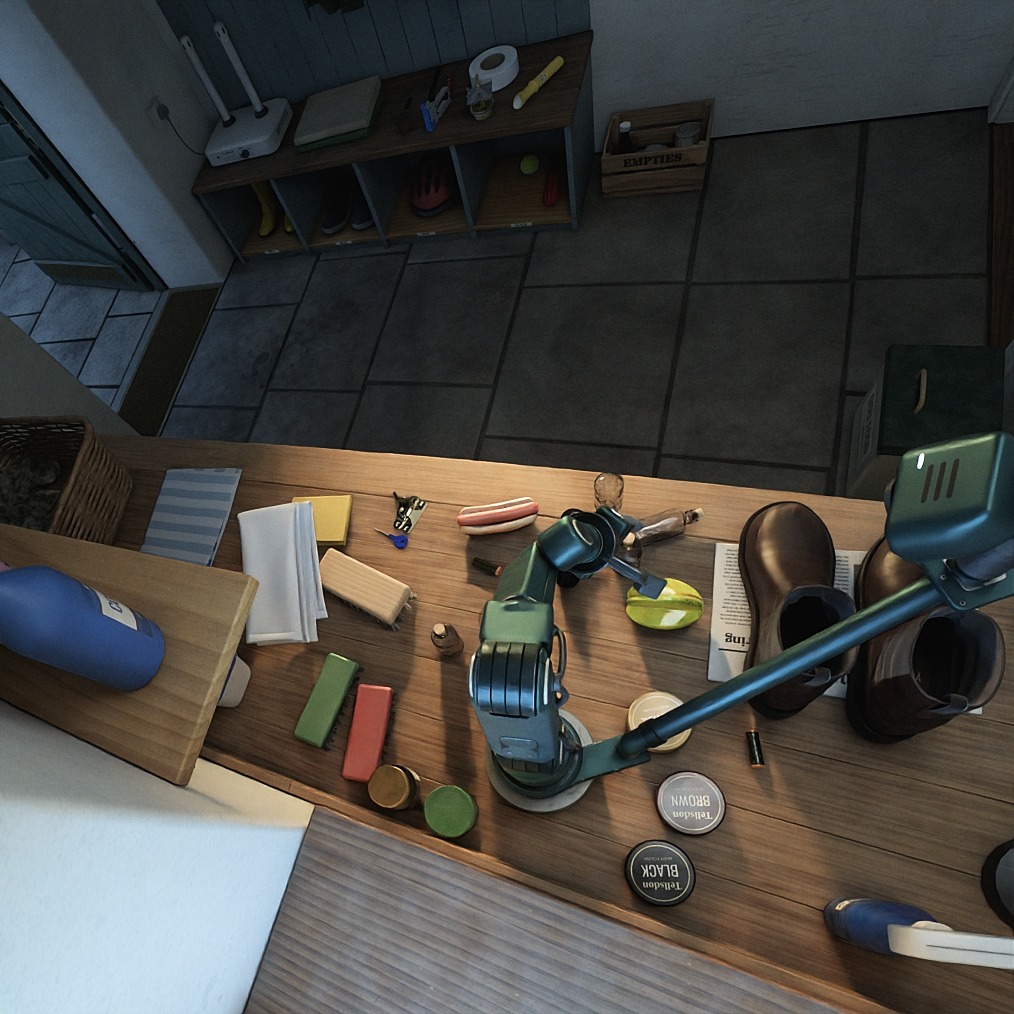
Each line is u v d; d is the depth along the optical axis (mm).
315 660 1093
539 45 1908
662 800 760
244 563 1089
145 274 3107
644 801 790
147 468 1461
